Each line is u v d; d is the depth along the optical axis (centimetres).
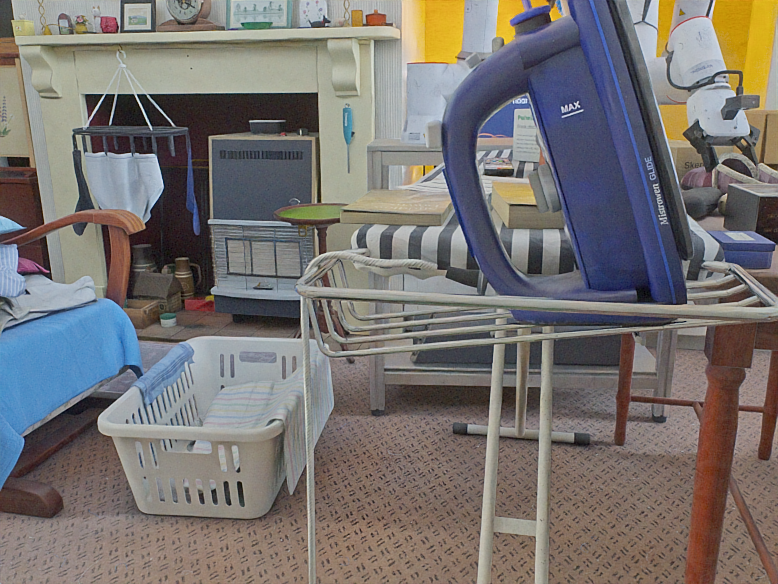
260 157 265.9
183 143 325.3
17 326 173.5
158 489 161.0
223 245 277.0
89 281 195.9
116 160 260.5
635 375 198.6
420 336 59.4
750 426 198.2
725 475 85.5
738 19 262.7
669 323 51.7
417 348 56.0
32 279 189.8
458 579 136.0
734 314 47.9
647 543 146.7
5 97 303.0
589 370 199.6
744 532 150.3
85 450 187.3
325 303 60.4
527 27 51.4
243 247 270.4
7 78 300.4
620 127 48.4
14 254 185.2
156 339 272.5
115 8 267.6
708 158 131.9
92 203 273.6
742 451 184.3
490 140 200.0
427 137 54.0
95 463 180.6
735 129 133.8
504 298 51.0
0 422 152.3
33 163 308.3
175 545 147.1
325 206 257.1
